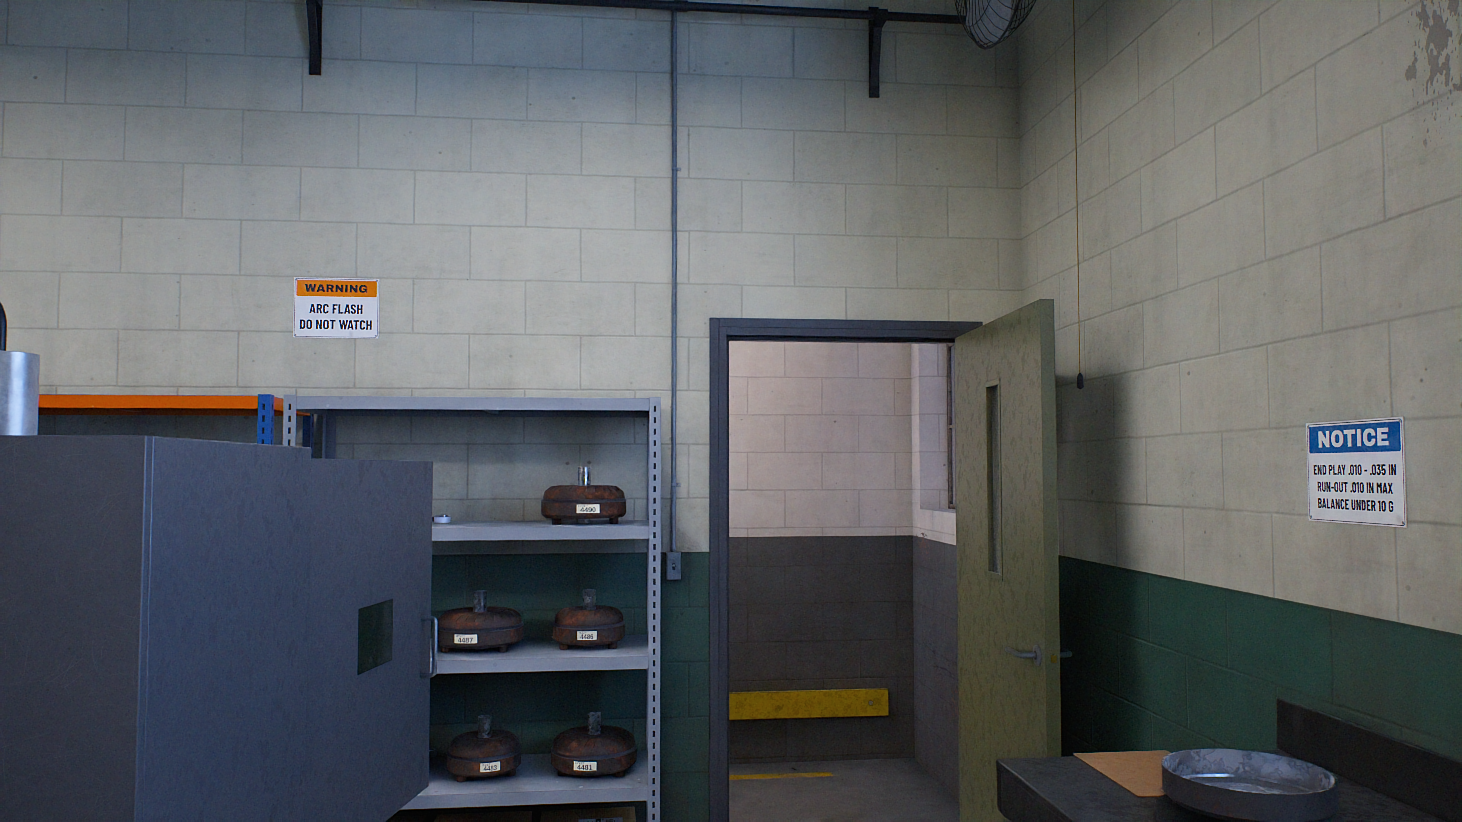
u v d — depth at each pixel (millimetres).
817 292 4006
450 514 3808
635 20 3977
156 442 1335
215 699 1528
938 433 5575
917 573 5586
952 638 4971
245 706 1647
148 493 1314
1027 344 3218
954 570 4944
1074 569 3602
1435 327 1985
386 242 3830
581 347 3892
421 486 2583
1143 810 2001
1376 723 2138
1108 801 2056
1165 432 2990
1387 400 2111
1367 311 2170
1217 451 2724
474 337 3849
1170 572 2959
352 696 2194
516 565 3825
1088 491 3494
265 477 1732
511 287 3874
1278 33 2474
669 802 3846
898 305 4040
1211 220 2757
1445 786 1936
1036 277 3953
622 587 3865
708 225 3970
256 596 1693
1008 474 3396
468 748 3435
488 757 3428
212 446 1513
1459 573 1925
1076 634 3584
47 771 1275
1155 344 3050
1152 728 3058
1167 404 2980
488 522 3688
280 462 1806
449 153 3872
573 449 3870
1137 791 2109
